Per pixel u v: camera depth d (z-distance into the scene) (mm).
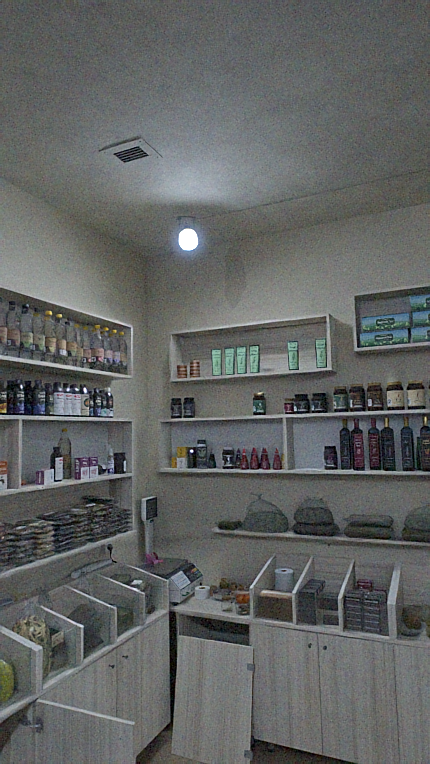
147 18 1707
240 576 3473
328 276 3385
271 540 3402
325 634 2761
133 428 3353
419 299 2978
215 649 2978
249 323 3415
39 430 2856
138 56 1877
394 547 3077
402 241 3203
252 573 3439
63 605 2798
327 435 3294
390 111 2237
